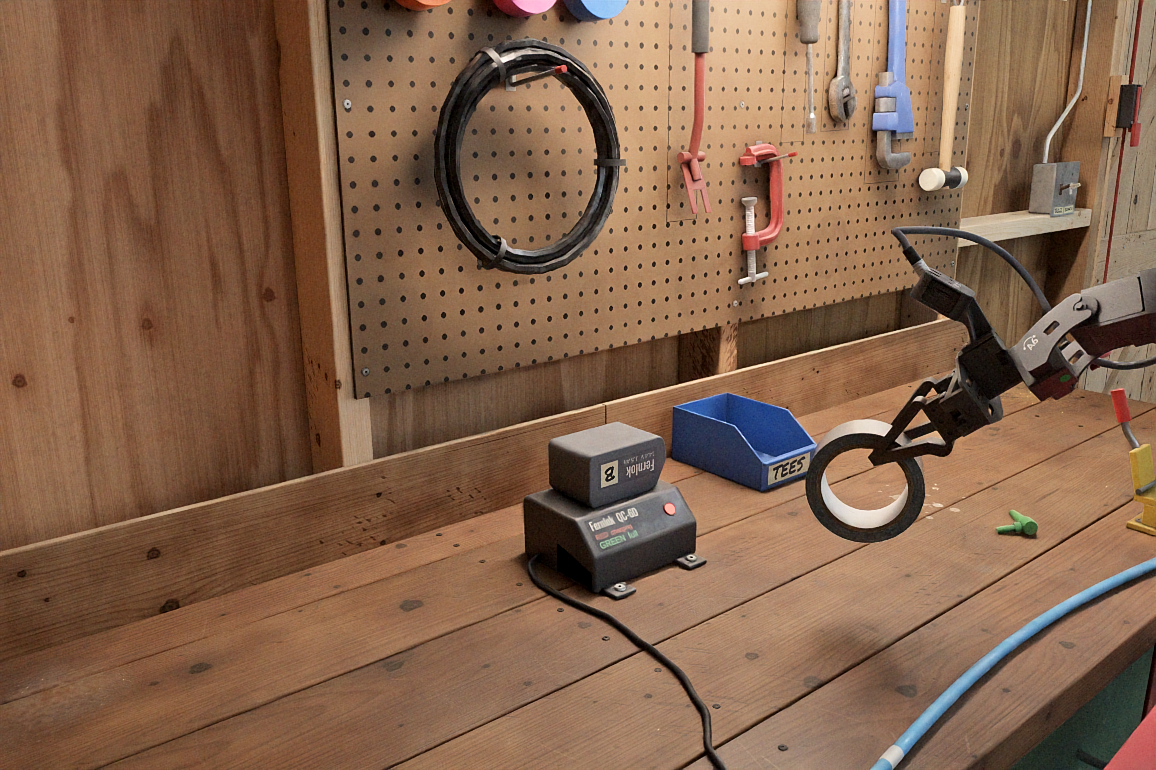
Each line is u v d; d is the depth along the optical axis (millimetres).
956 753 723
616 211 1224
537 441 1211
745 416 1382
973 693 799
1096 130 2075
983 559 1040
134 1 912
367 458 1075
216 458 1055
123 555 913
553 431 1225
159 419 1007
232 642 890
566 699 798
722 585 991
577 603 946
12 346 906
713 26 1266
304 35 948
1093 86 2063
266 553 1007
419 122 1024
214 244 1007
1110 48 2023
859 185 1536
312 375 1081
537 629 909
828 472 1301
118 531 905
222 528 970
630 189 1231
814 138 1442
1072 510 1166
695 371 1465
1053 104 2080
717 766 709
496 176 1099
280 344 1076
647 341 1439
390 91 996
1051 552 1055
